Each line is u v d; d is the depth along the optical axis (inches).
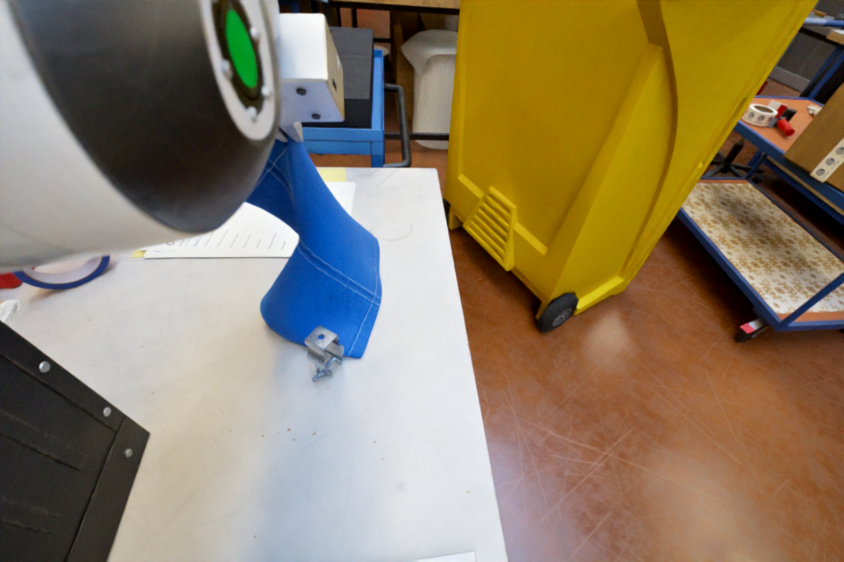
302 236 16.38
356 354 18.46
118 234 3.60
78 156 2.82
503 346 59.78
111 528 12.99
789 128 58.20
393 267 23.15
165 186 3.38
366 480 14.99
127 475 13.98
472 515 14.44
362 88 29.19
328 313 18.45
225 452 15.31
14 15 2.38
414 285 22.27
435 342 19.66
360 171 30.17
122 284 20.71
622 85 35.87
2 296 19.60
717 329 65.48
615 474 47.85
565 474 47.40
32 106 2.56
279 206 16.22
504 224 58.05
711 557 42.53
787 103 70.20
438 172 93.36
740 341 62.45
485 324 62.48
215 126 3.52
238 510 13.99
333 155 95.13
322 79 8.86
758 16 34.35
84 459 12.06
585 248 50.26
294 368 18.06
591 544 42.52
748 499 47.00
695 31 30.82
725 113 44.03
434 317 20.77
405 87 104.01
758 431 53.23
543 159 47.90
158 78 2.97
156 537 13.26
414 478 15.17
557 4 38.49
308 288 17.36
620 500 45.83
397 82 102.79
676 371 59.01
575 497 45.69
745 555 42.90
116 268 21.46
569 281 55.21
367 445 15.90
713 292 71.67
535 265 55.91
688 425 53.06
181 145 3.31
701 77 36.04
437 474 15.34
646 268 74.90
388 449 15.86
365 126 29.49
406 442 16.10
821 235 87.16
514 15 43.54
